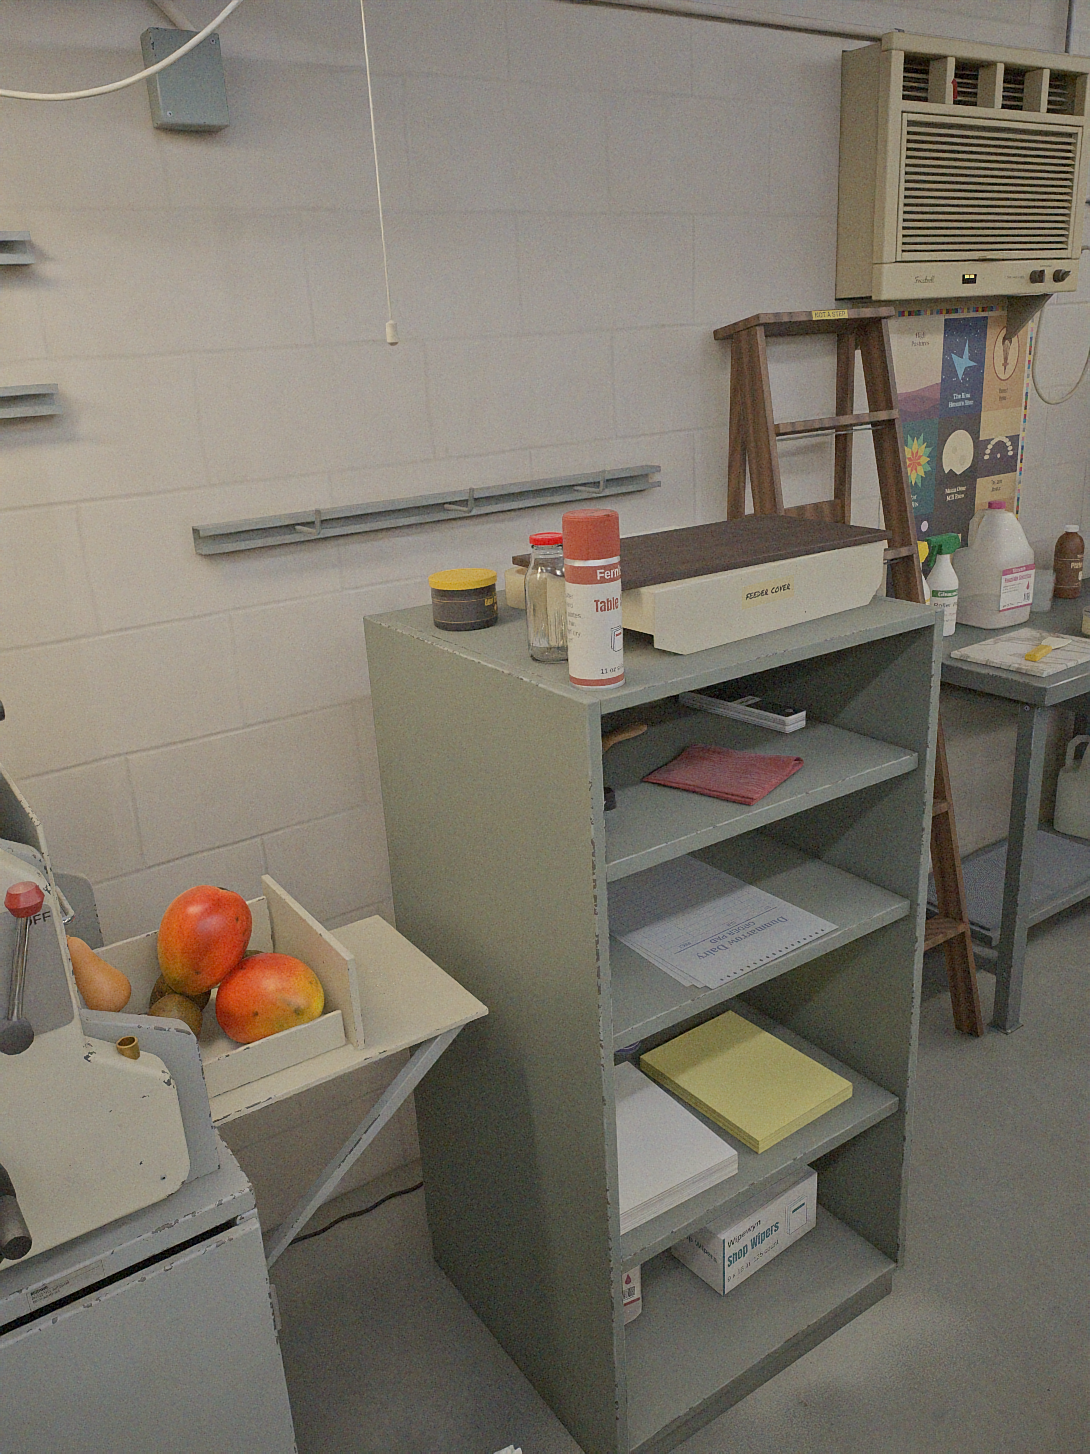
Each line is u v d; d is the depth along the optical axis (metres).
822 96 2.312
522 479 2.130
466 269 1.965
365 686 2.049
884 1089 1.869
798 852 1.906
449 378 1.997
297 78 1.734
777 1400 1.808
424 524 2.038
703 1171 1.662
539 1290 1.735
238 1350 1.261
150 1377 1.206
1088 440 3.116
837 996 1.918
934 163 2.351
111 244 1.646
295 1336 1.974
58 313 1.629
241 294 1.764
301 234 1.794
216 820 1.950
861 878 1.806
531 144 1.978
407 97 1.836
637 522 2.308
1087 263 2.927
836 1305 1.867
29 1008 1.052
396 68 1.815
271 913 1.649
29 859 1.073
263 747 1.967
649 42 2.059
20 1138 1.081
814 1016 1.978
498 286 2.007
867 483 2.662
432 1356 1.920
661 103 2.104
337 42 1.755
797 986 1.998
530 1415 1.806
